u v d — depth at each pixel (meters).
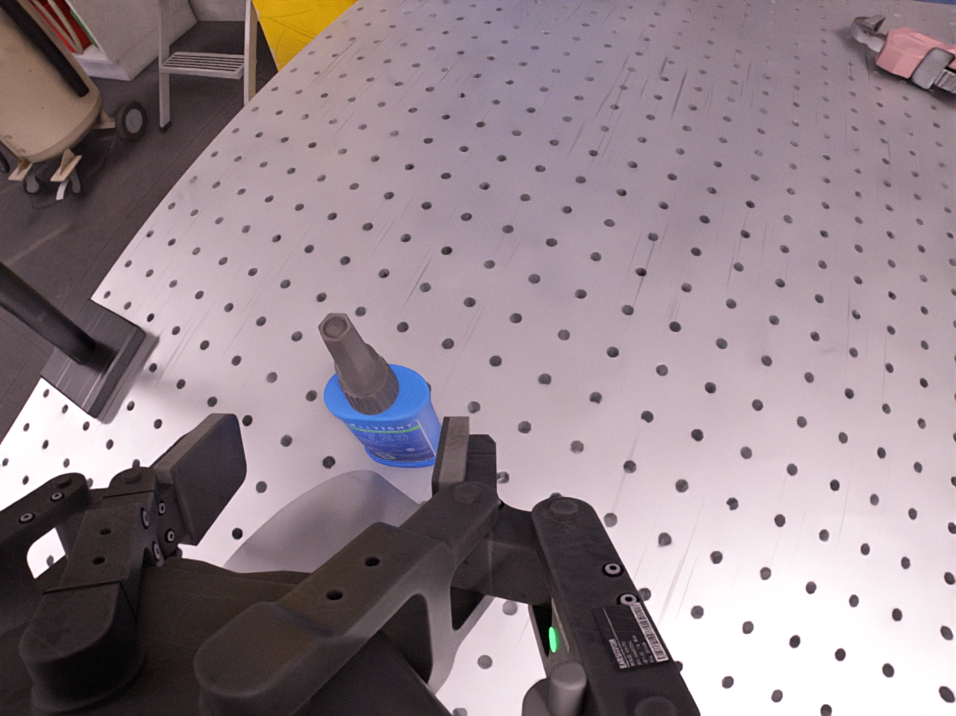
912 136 0.331
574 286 0.284
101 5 1.623
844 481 0.227
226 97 1.712
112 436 0.262
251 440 0.257
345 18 0.429
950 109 0.345
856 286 0.274
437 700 0.063
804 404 0.246
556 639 0.081
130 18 1.747
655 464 0.240
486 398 0.260
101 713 0.052
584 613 0.074
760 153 0.325
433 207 0.314
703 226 0.297
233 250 0.312
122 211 1.501
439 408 0.259
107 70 1.885
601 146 0.329
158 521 0.108
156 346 0.286
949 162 0.318
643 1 0.416
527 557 0.099
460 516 0.100
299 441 0.256
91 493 0.108
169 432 0.262
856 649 0.191
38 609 0.057
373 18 0.424
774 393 0.250
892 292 0.271
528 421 0.253
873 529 0.214
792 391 0.250
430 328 0.278
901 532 0.211
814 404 0.245
